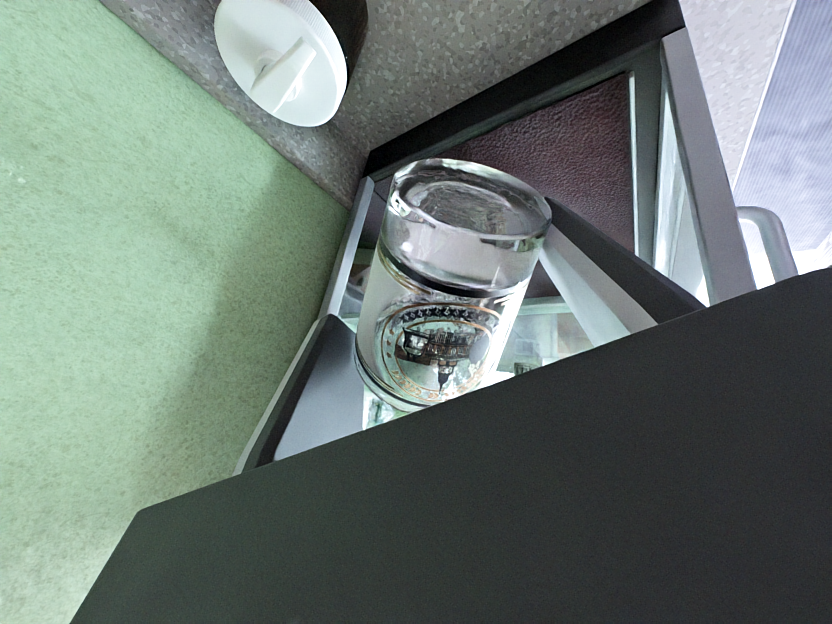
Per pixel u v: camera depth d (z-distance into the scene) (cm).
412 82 30.4
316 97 23.6
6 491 16.8
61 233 19.2
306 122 25.9
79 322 19.6
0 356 17.0
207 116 26.7
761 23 22.2
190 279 24.7
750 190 133.6
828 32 83.7
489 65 27.8
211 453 25.0
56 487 18.3
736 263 13.2
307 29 19.3
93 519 19.4
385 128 35.9
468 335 6.7
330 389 8.3
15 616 16.8
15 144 18.0
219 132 27.4
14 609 16.8
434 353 7.1
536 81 25.6
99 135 21.0
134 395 21.4
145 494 21.5
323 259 35.8
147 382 22.1
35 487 17.7
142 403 21.8
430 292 6.1
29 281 18.0
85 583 18.9
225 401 26.1
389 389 8.4
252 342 28.4
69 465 18.8
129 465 21.0
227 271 27.1
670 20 20.2
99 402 20.0
